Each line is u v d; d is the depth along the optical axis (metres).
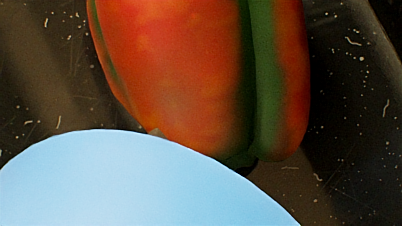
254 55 0.296
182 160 0.118
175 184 0.110
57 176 0.107
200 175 0.115
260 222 0.113
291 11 0.300
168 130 0.294
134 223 0.097
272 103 0.299
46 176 0.108
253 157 0.322
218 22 0.285
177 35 0.283
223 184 0.117
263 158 0.312
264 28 0.295
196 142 0.293
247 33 0.293
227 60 0.287
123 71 0.299
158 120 0.295
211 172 0.118
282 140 0.303
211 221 0.104
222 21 0.285
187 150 0.124
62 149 0.116
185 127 0.291
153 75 0.290
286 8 0.298
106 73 0.322
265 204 0.120
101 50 0.317
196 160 0.120
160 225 0.098
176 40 0.284
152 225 0.097
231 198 0.114
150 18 0.284
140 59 0.290
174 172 0.113
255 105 0.299
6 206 0.103
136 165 0.111
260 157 0.312
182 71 0.286
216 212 0.107
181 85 0.287
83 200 0.100
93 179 0.106
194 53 0.284
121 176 0.108
